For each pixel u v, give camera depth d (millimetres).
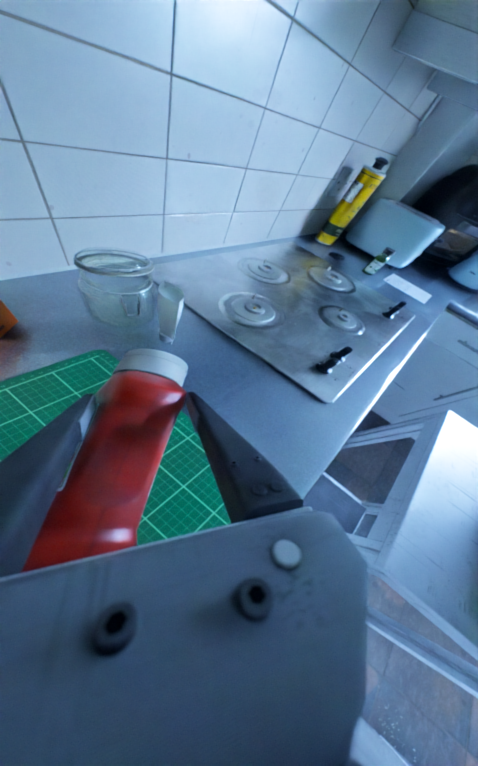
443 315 998
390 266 950
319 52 400
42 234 370
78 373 322
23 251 373
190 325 442
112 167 354
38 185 320
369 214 869
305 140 538
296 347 479
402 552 332
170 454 294
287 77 401
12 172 294
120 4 242
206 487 283
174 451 297
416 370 1225
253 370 419
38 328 349
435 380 1201
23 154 287
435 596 310
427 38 445
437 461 451
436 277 1067
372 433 715
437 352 1108
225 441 99
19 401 281
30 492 64
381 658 883
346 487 1253
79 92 274
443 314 996
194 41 297
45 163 305
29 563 84
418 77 595
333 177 725
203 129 388
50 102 267
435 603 306
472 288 1057
